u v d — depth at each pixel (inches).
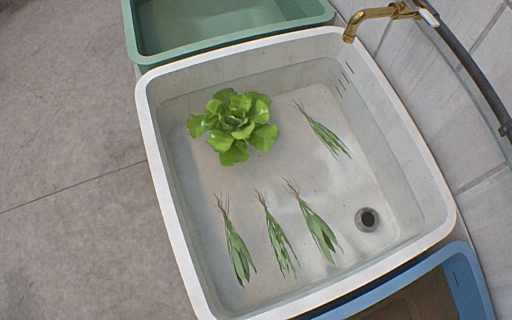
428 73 22.34
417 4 18.21
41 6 79.83
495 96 15.22
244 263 22.06
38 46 71.40
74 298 46.47
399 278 18.38
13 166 56.31
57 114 61.95
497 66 15.06
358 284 18.28
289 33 26.64
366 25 28.12
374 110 27.08
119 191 55.40
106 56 68.86
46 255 49.23
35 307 44.58
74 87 65.02
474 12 15.12
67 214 52.93
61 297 46.22
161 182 20.71
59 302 45.75
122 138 59.86
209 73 26.67
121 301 47.19
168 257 51.00
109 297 47.28
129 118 61.76
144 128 22.33
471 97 18.66
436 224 21.35
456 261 20.27
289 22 27.27
